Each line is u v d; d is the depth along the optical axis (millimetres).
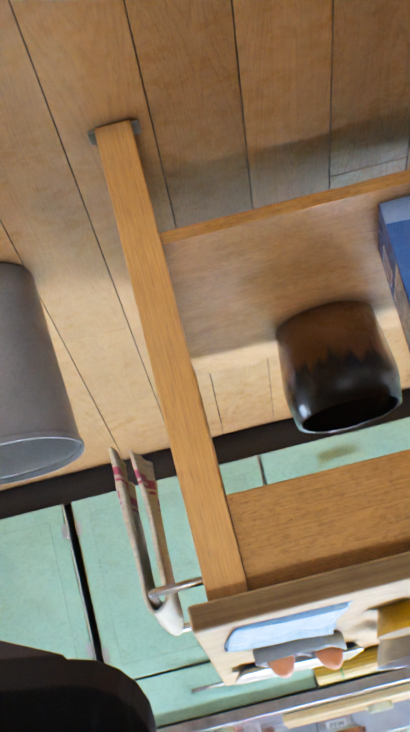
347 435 4146
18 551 4133
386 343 2715
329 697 3903
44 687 117
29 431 2594
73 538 4220
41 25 2026
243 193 2701
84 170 2466
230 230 2277
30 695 117
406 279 2266
